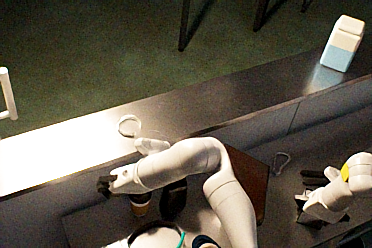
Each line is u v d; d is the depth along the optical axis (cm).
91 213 149.8
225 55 355.9
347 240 203.7
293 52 365.6
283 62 167.5
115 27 362.5
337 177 136.7
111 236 145.8
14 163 131.5
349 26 155.6
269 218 155.1
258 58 357.5
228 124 150.1
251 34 373.6
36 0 372.2
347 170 123.2
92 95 318.8
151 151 114.1
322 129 180.7
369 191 116.9
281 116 169.0
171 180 107.7
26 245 154.0
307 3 405.3
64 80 324.5
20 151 134.1
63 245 164.4
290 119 173.5
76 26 358.8
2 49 336.3
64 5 372.0
